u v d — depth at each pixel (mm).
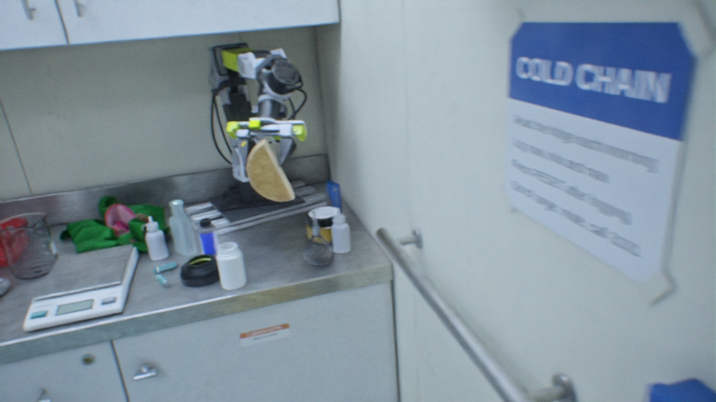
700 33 314
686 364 369
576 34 417
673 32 332
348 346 1101
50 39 1008
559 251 490
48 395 960
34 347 912
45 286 997
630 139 380
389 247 836
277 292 1002
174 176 1453
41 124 1339
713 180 324
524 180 524
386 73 898
